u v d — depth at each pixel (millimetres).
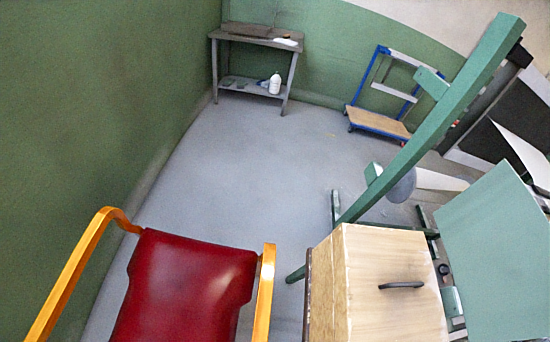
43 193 453
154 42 903
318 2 1533
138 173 1074
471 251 348
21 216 366
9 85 275
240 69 2174
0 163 289
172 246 626
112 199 857
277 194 1432
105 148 758
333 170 1713
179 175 1368
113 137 800
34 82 352
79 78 522
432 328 304
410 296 353
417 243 452
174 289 516
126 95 822
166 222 1115
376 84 1889
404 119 2440
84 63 523
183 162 1455
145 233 648
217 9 1552
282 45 1505
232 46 1955
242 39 1484
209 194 1319
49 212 481
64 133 516
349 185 1629
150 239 625
